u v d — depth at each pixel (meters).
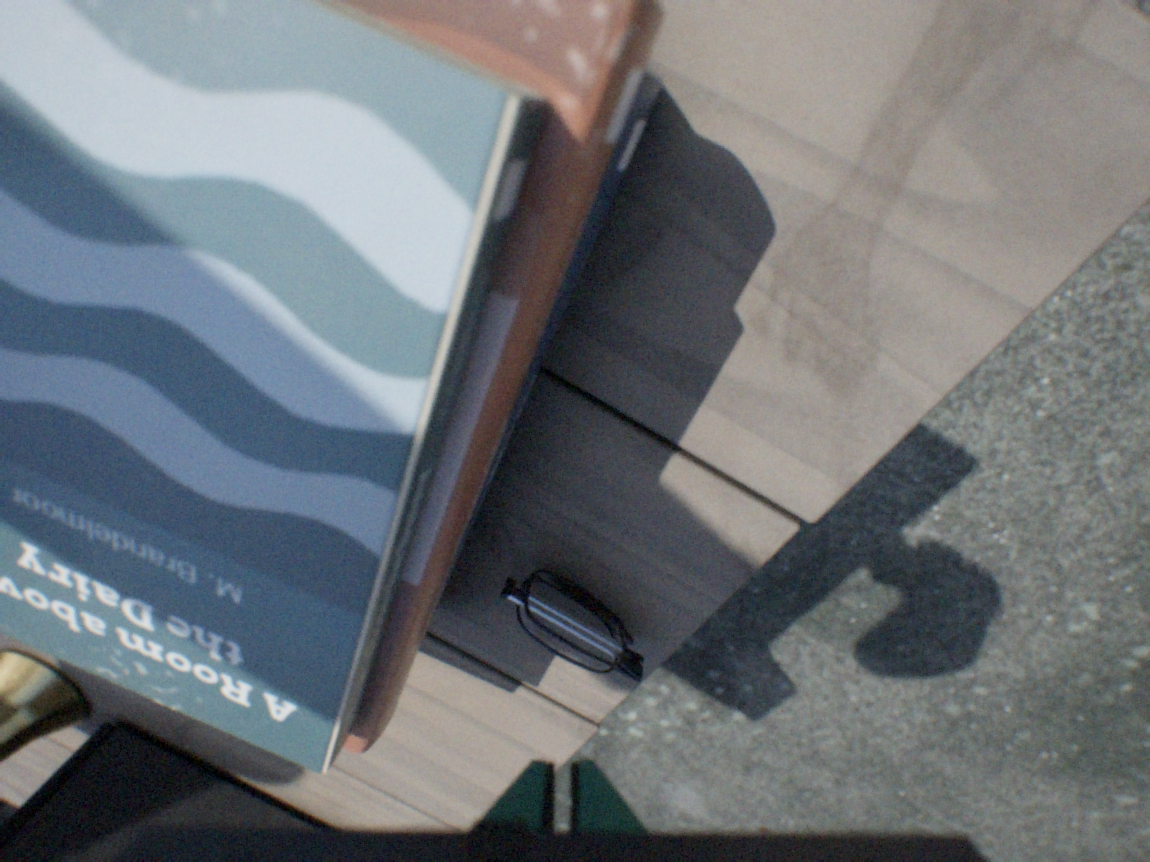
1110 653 1.060
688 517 0.212
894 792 1.353
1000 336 0.162
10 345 0.121
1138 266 0.773
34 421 0.130
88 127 0.094
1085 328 0.820
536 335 0.128
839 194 0.154
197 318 0.108
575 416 0.202
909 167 0.148
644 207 0.165
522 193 0.104
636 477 0.208
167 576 0.147
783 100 0.146
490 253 0.099
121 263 0.105
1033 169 0.143
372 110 0.084
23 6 0.087
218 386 0.114
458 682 0.285
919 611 1.101
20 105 0.095
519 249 0.109
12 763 0.444
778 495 0.200
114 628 0.164
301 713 0.165
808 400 0.182
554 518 0.225
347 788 0.358
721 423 0.191
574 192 0.105
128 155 0.095
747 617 1.194
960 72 0.137
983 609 1.071
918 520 1.013
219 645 0.157
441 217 0.090
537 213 0.105
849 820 1.434
